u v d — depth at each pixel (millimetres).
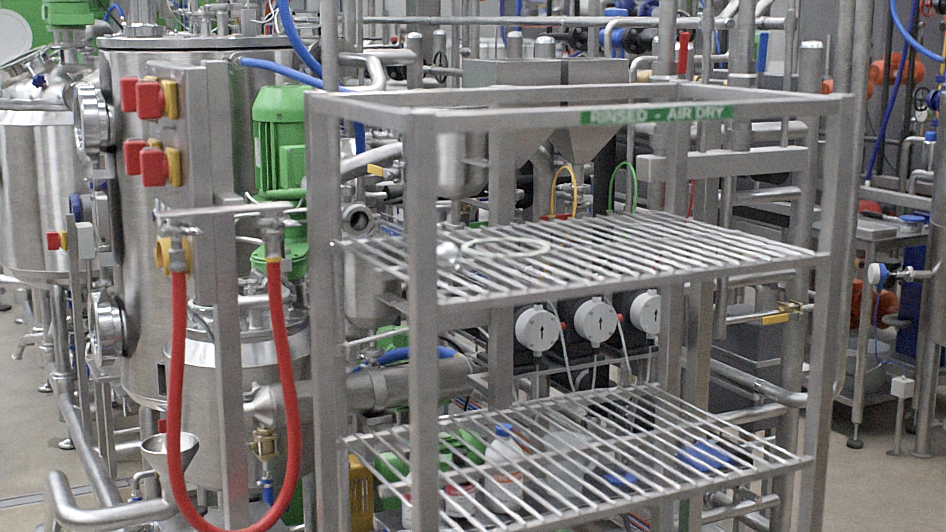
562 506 2238
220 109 1912
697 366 2518
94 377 3640
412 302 1410
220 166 1932
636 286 1549
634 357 2570
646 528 3031
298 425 1986
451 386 2459
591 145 2523
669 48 2160
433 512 1468
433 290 1403
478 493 2300
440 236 1862
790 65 2319
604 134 2514
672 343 2119
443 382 2448
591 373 2952
